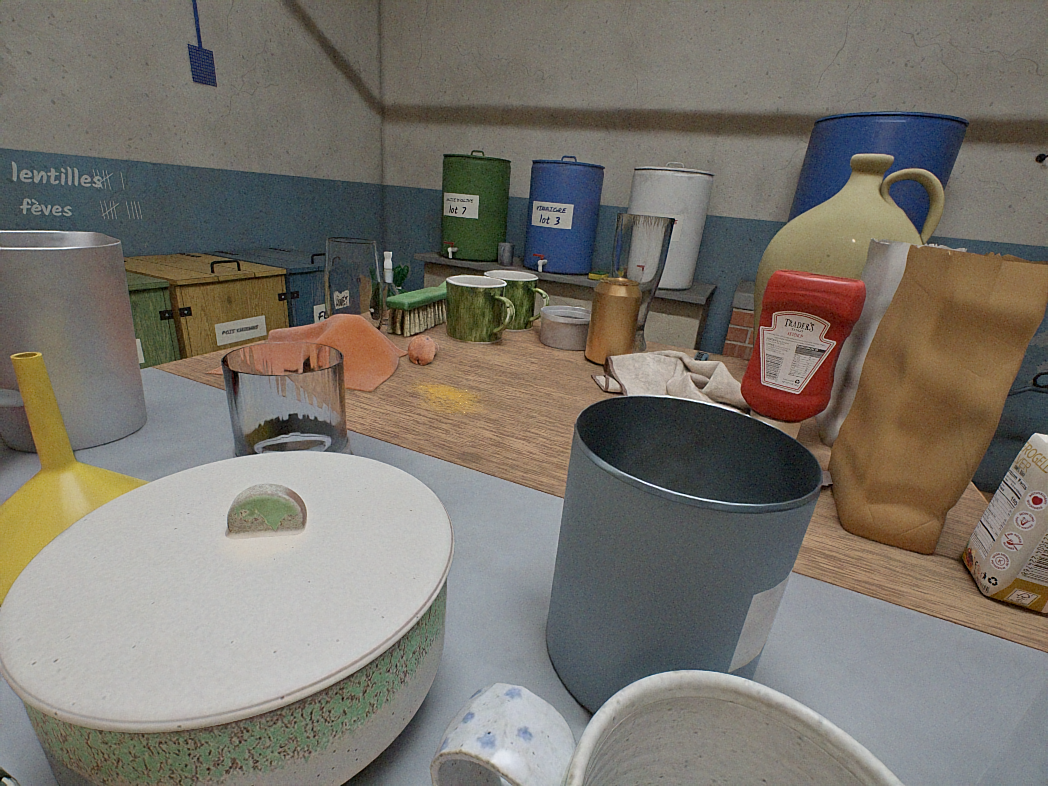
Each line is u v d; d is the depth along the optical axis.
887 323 0.381
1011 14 1.778
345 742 0.157
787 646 0.269
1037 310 0.292
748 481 0.250
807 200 1.867
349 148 2.751
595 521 0.197
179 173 2.001
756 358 0.507
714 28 2.140
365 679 0.154
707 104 2.236
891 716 0.235
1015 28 1.784
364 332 0.616
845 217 0.591
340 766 0.159
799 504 0.176
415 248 3.091
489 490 0.385
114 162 1.798
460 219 2.395
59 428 0.264
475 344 0.754
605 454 0.264
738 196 2.297
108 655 0.138
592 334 0.701
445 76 2.684
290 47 2.304
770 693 0.142
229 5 2.026
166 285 1.543
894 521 0.358
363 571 0.175
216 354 0.614
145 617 0.149
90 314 0.364
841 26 1.972
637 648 0.198
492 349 0.738
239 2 2.058
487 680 0.234
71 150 1.685
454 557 0.311
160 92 1.879
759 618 0.195
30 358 0.247
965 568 0.346
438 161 2.852
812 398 0.482
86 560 0.169
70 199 1.710
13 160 1.561
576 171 2.132
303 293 2.038
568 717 0.221
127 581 0.160
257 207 2.337
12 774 0.182
